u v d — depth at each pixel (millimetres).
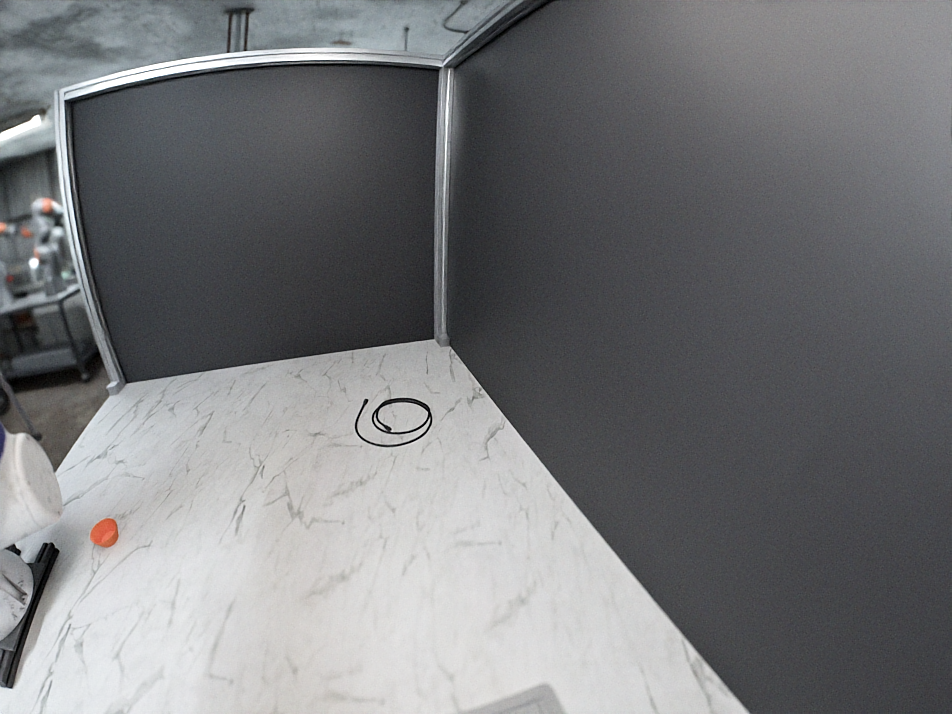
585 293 600
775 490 316
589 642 445
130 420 788
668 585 471
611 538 603
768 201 290
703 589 407
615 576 552
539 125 633
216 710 280
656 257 447
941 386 158
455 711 350
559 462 748
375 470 768
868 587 201
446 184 1139
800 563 278
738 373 357
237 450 766
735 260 341
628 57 401
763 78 251
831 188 226
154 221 820
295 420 899
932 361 165
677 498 456
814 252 257
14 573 246
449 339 1350
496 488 746
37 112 1019
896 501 191
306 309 1160
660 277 447
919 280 169
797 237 270
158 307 924
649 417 498
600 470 619
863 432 226
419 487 735
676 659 402
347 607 477
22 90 734
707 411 402
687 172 374
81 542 423
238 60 711
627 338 523
